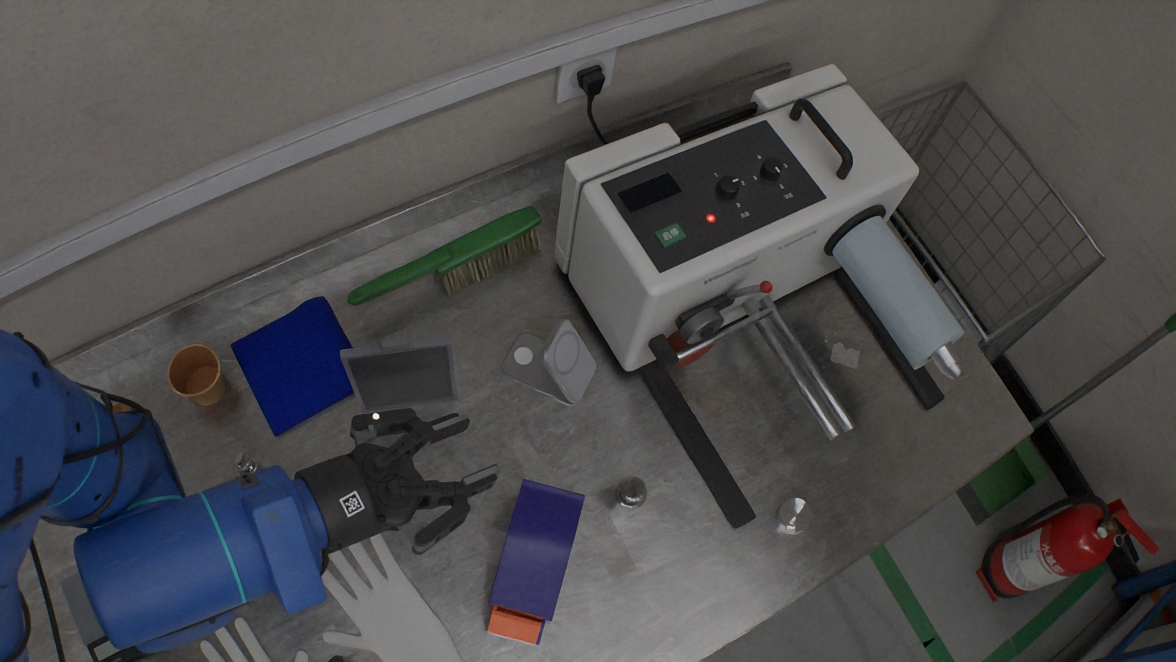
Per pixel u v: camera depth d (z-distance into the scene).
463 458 1.048
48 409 0.365
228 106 0.826
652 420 1.091
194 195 0.880
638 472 1.058
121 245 0.903
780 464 1.076
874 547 1.033
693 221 0.949
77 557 0.553
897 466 1.086
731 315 1.110
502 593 0.910
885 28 1.389
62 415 0.380
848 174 1.004
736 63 1.259
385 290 1.069
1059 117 1.554
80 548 0.558
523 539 0.919
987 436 1.115
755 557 1.018
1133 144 1.401
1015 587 1.720
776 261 1.018
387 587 0.961
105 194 0.825
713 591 0.995
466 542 1.000
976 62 1.707
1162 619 1.662
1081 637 1.755
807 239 1.009
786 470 1.073
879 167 1.015
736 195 0.969
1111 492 1.782
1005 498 1.911
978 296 2.018
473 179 1.166
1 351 0.348
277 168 0.920
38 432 0.360
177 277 1.010
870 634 1.746
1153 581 1.669
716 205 0.962
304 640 0.927
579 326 1.144
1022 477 1.940
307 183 1.001
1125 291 1.558
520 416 1.080
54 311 0.923
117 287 0.958
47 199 0.779
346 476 0.676
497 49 0.974
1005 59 1.625
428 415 1.070
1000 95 1.684
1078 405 1.808
